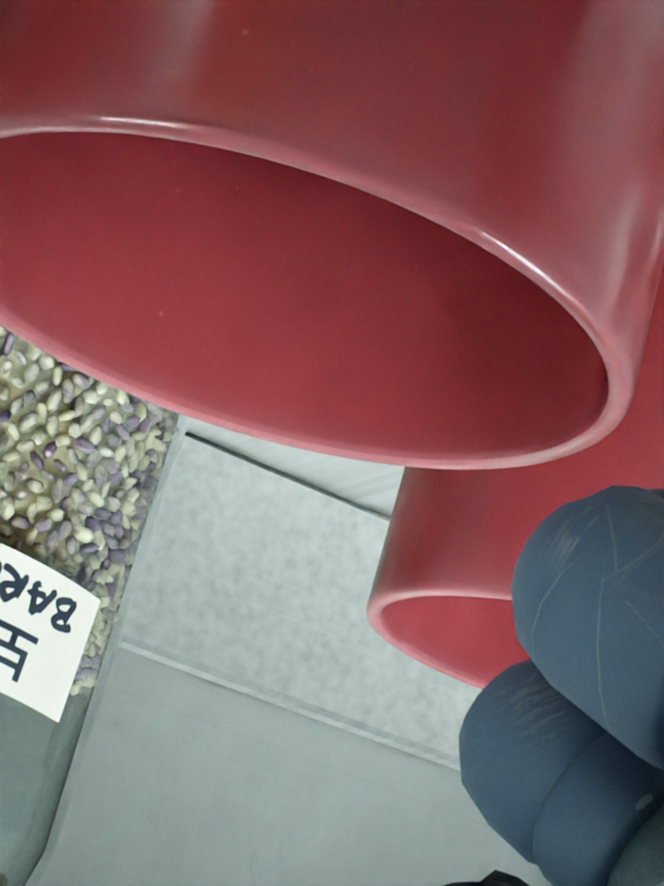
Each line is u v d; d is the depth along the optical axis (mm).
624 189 171
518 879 134
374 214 236
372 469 550
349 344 230
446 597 330
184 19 157
